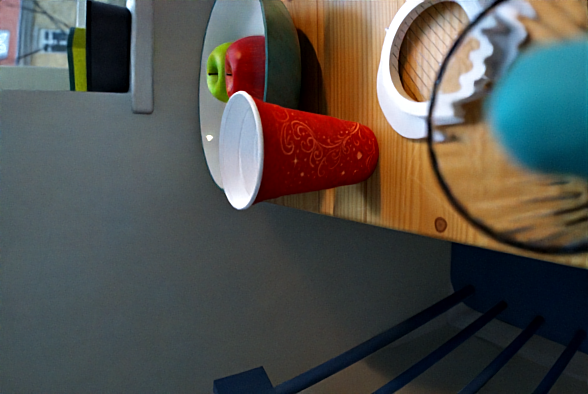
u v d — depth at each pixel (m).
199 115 0.466
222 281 0.551
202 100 0.466
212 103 0.468
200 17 0.503
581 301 0.351
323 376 0.369
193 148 0.513
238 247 0.561
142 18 0.439
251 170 0.259
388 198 0.248
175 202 0.505
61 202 0.427
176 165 0.502
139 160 0.475
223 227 0.546
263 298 0.591
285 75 0.279
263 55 0.307
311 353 0.653
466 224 0.192
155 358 0.502
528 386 0.582
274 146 0.195
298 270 0.625
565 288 0.368
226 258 0.552
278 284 0.605
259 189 0.199
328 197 0.317
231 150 0.256
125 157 0.465
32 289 0.413
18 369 0.403
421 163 0.219
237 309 0.568
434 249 0.825
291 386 0.354
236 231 0.558
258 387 0.349
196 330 0.533
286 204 0.395
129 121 0.465
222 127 0.247
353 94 0.277
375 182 0.259
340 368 0.379
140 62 0.444
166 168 0.495
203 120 0.467
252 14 0.386
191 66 0.503
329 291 0.665
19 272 0.404
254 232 0.574
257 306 0.586
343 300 0.685
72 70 0.471
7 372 0.395
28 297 0.410
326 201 0.320
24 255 0.406
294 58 0.287
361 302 0.711
